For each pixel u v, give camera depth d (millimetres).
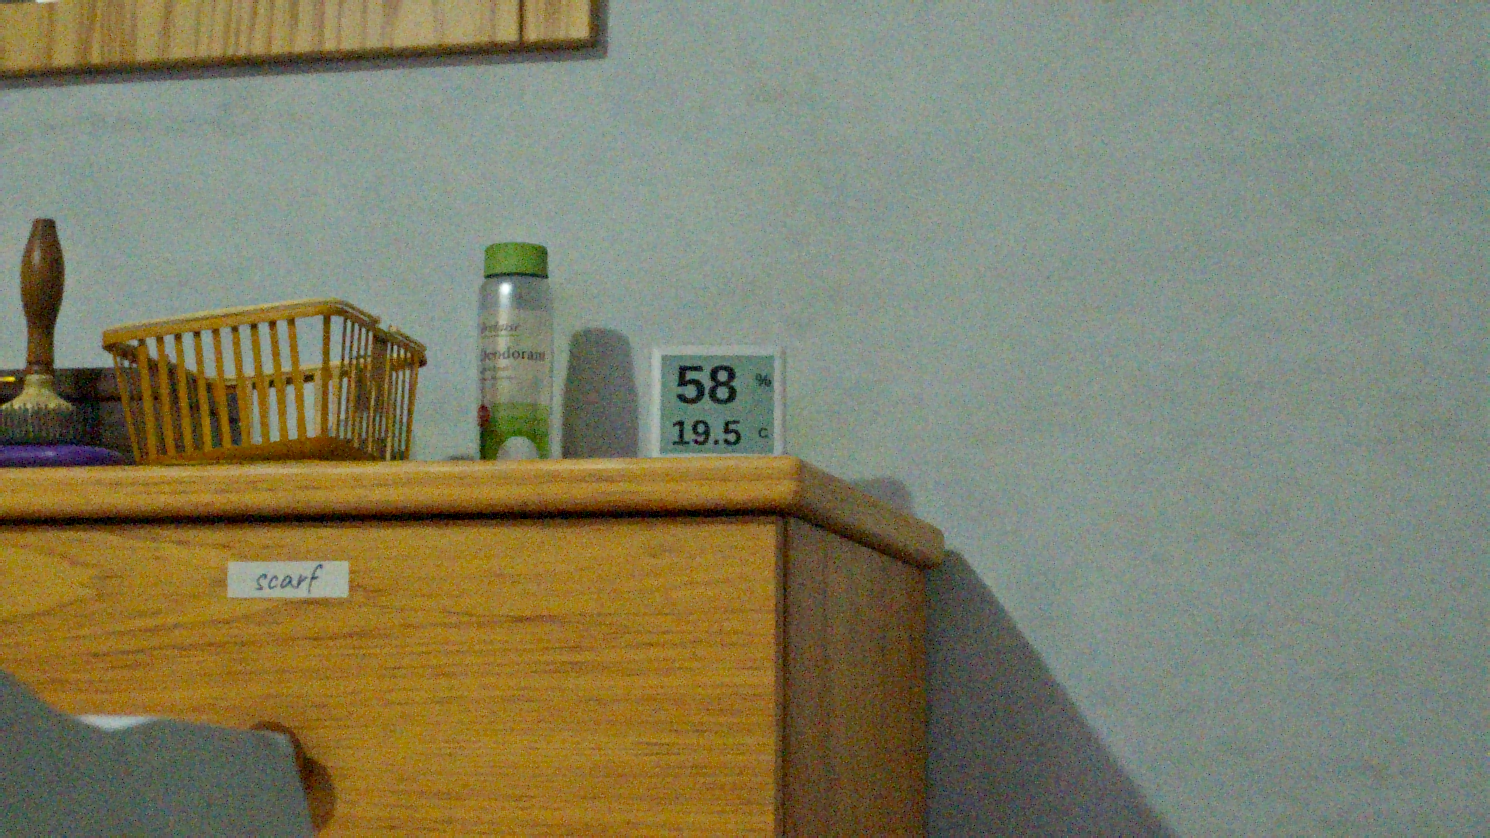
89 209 2115
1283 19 1960
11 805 338
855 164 2008
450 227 2060
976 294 1984
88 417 1700
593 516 1593
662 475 1542
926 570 1974
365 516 1602
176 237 2100
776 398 1862
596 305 2035
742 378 1864
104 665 1609
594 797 1548
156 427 1795
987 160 1991
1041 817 1944
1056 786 1944
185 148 2105
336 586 1586
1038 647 1954
